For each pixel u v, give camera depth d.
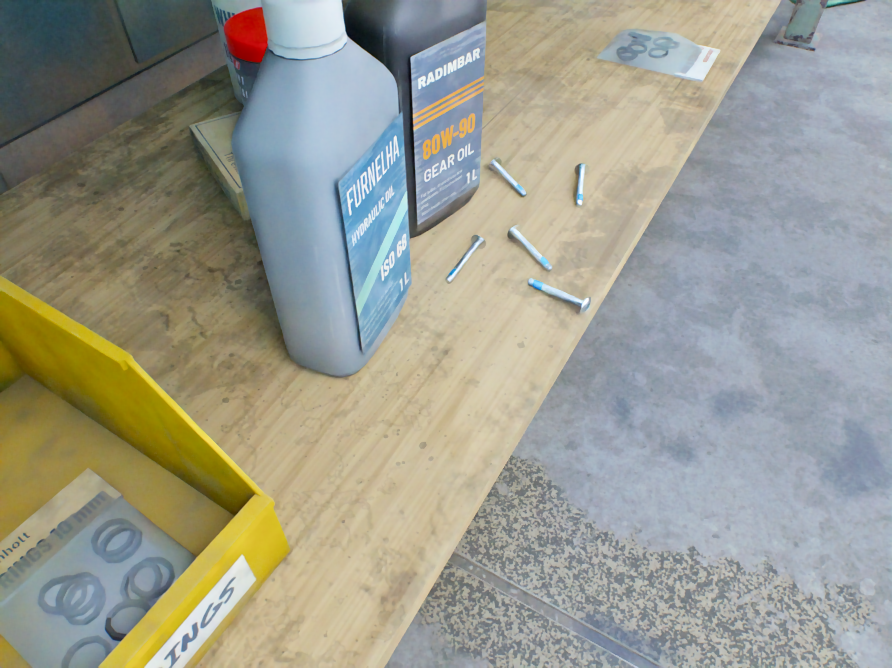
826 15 1.339
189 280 0.521
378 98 0.359
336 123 0.329
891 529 0.587
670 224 0.882
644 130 0.667
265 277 0.523
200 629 0.317
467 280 0.519
